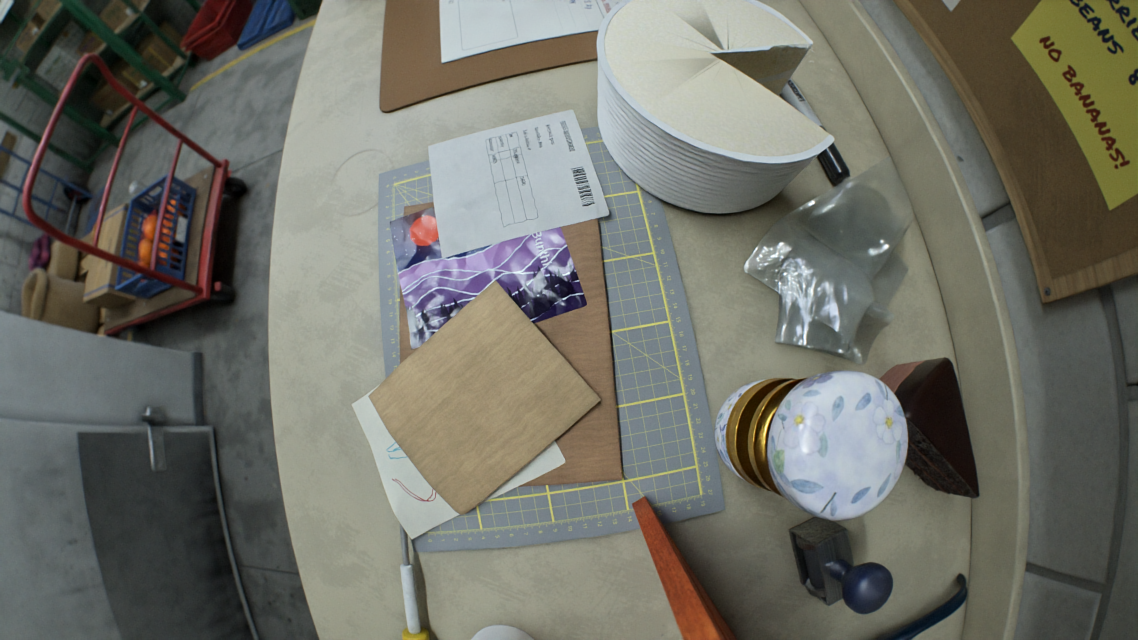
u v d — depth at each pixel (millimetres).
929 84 232
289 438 271
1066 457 142
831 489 133
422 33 343
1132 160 68
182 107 1577
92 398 689
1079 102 94
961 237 232
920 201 270
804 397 149
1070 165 117
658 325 272
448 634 236
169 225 1047
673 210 292
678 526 247
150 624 570
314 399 276
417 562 249
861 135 300
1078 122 101
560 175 294
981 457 221
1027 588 150
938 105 231
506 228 286
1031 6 98
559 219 285
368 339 284
